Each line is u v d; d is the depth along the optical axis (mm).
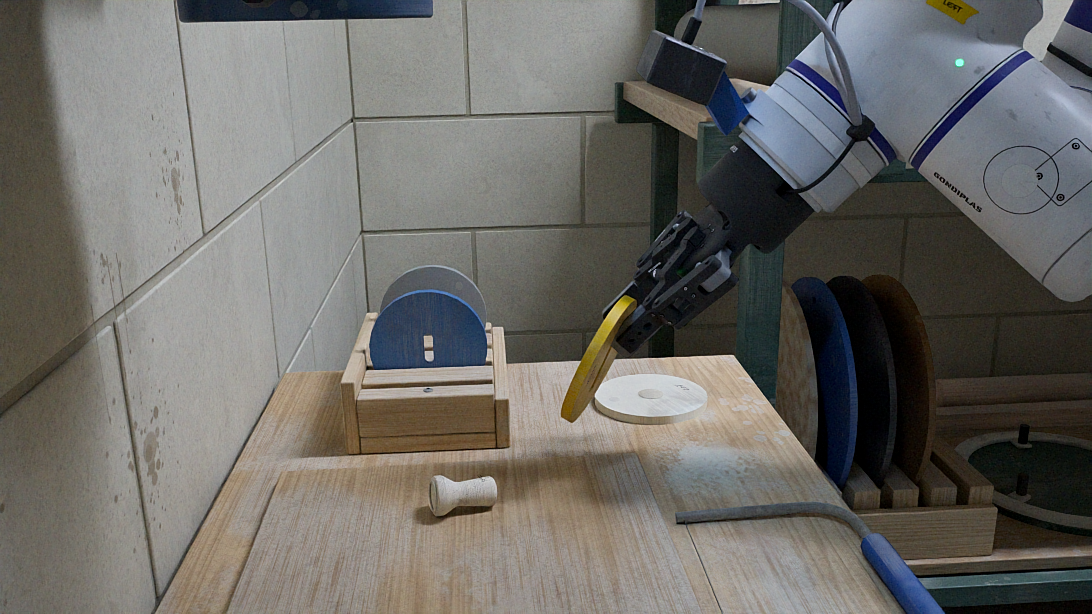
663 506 698
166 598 599
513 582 587
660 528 645
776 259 1048
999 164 597
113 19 582
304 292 1158
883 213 1753
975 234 1776
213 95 794
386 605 567
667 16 1592
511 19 1613
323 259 1302
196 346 723
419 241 1714
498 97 1649
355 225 1636
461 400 782
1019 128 589
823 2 932
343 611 562
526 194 1701
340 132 1508
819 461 1298
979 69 601
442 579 592
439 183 1686
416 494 698
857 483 1228
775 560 627
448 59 1626
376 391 791
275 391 931
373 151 1663
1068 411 1596
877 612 570
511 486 707
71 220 513
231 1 411
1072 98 596
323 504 686
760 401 883
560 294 1760
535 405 884
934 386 1184
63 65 510
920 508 1213
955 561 1218
